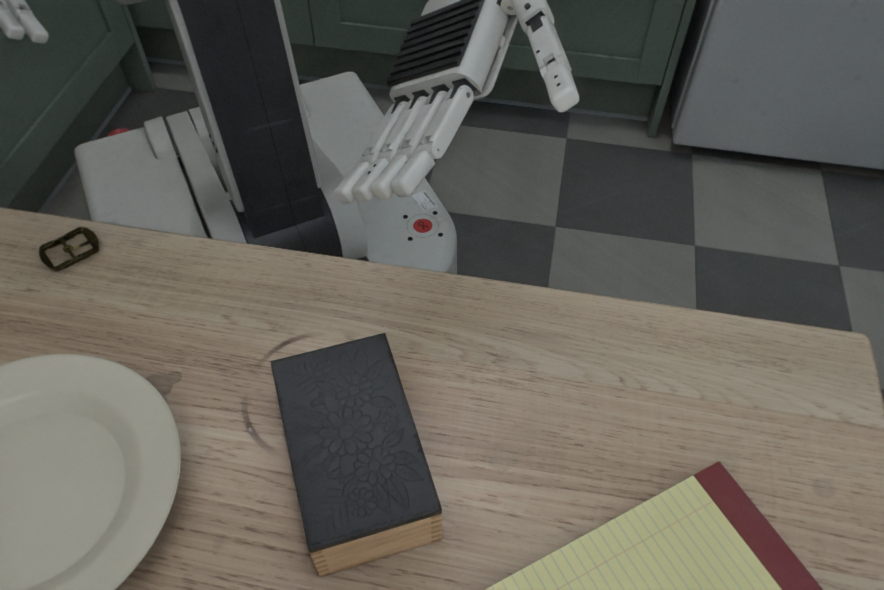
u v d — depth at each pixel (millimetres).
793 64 1528
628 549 448
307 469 433
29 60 1462
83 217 1645
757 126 1661
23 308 568
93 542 452
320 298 575
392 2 1671
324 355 482
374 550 436
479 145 1802
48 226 621
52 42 1520
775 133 1667
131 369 534
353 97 1309
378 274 591
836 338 555
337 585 442
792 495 478
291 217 946
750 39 1502
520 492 479
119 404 499
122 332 554
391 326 559
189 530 462
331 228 972
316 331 556
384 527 413
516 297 577
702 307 1501
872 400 522
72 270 591
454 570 448
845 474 488
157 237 614
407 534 432
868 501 476
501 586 434
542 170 1748
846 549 457
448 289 582
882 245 1608
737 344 551
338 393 465
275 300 574
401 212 1135
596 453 496
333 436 447
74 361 516
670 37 1605
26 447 491
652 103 1822
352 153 1218
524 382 530
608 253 1589
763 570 441
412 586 442
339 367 477
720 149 1731
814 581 436
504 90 1871
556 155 1781
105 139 1235
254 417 511
